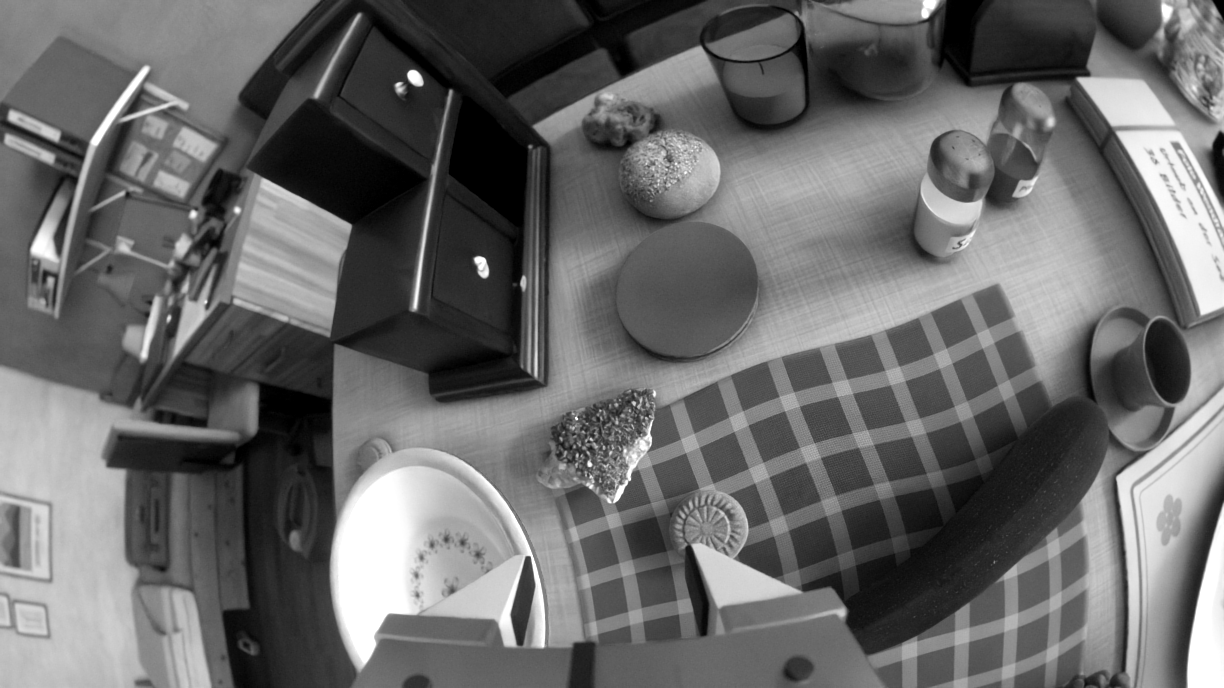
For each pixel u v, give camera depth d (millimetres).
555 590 285
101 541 1861
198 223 937
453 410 366
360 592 333
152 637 1473
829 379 230
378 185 268
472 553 318
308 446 1605
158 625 1492
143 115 760
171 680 1264
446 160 279
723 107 303
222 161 1044
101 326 1535
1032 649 125
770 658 72
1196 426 73
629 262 300
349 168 248
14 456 1400
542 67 1005
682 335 270
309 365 1208
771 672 69
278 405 1528
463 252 291
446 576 326
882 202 230
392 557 349
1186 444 79
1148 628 68
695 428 265
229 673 1534
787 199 264
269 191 989
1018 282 175
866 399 217
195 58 699
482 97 307
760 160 279
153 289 1457
